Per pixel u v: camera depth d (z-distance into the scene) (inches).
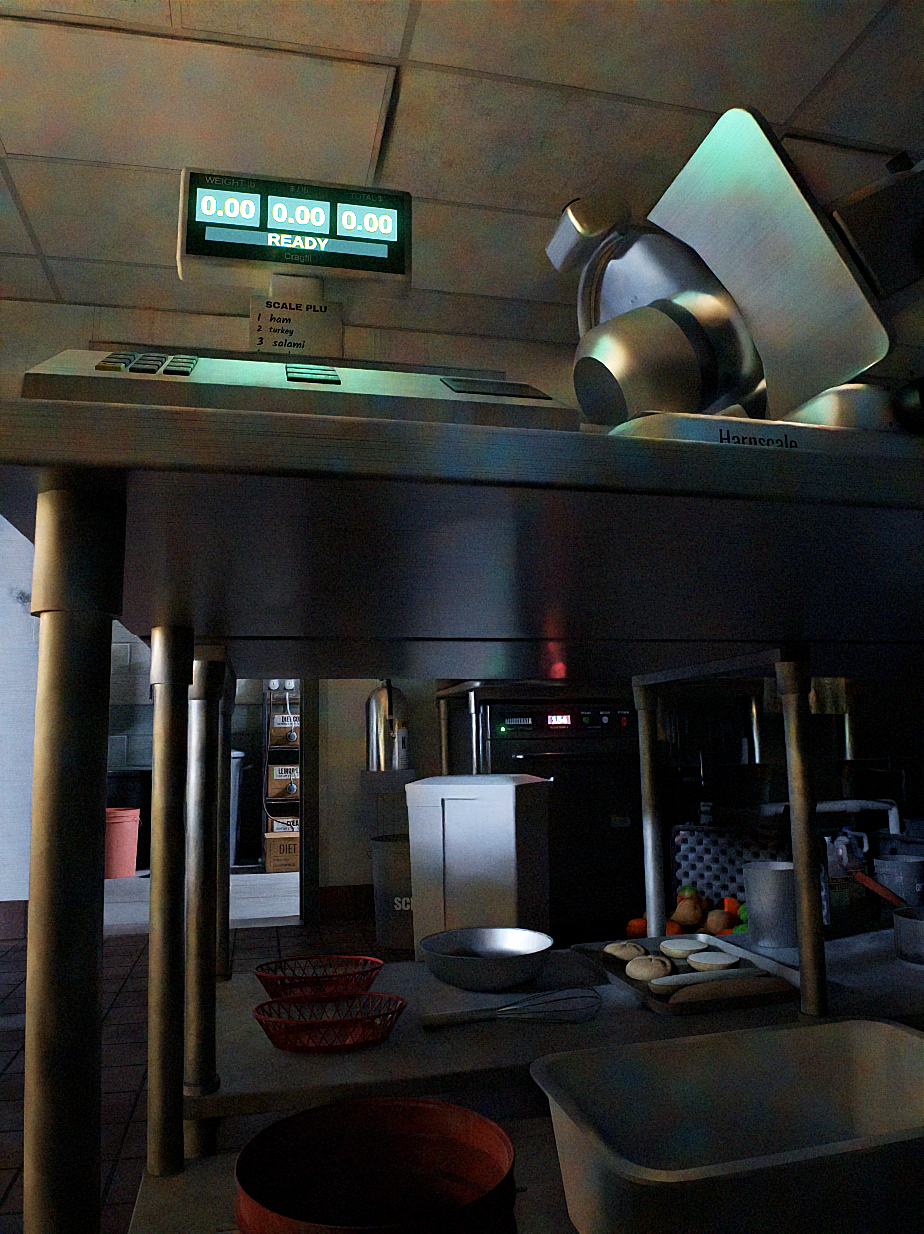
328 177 110.54
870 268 28.86
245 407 20.92
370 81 94.01
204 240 35.93
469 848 93.87
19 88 92.55
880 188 30.38
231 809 202.26
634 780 124.04
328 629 43.41
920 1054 36.25
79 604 18.88
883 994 58.01
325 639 47.44
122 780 199.39
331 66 91.52
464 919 93.28
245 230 36.40
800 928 54.07
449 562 27.96
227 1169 38.16
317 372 23.50
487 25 87.36
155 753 40.43
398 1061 48.53
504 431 19.94
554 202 117.93
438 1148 28.07
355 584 31.42
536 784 97.24
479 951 68.69
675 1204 25.81
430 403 22.06
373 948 117.48
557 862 119.57
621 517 22.73
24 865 127.23
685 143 105.99
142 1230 32.99
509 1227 24.01
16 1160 55.96
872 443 28.27
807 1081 38.03
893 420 29.60
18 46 86.65
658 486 20.65
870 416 29.39
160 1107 37.87
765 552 27.39
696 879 101.34
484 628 44.28
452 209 119.18
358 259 37.43
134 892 165.50
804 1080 38.01
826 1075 38.31
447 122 101.75
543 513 22.19
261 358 26.27
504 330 155.53
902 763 165.36
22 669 131.34
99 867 18.80
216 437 18.35
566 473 20.14
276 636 46.72
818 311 30.96
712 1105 36.80
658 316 37.74
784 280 31.59
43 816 18.29
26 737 130.01
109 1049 78.02
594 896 120.79
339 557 26.86
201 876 45.69
